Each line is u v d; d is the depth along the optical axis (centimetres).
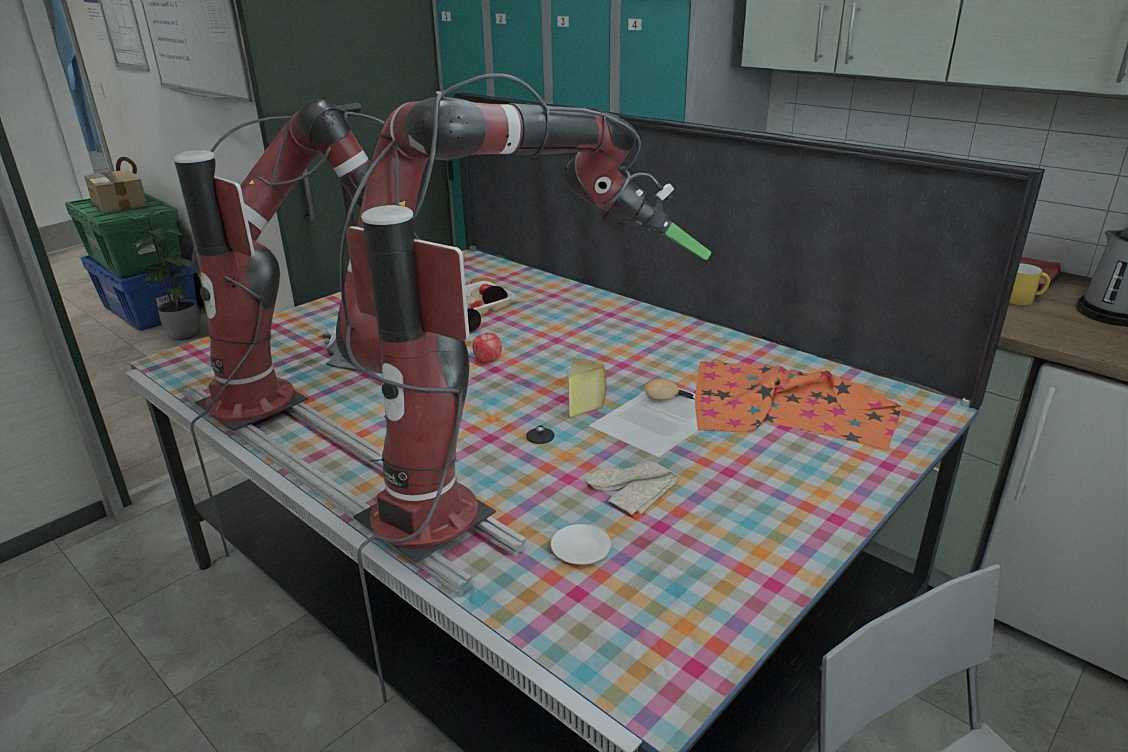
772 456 177.3
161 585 254.2
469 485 169.8
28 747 202.1
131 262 418.9
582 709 118.9
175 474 242.0
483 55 301.8
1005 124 233.4
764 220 218.7
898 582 216.3
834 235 206.0
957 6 202.8
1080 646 214.0
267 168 200.1
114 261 413.2
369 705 211.5
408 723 206.2
